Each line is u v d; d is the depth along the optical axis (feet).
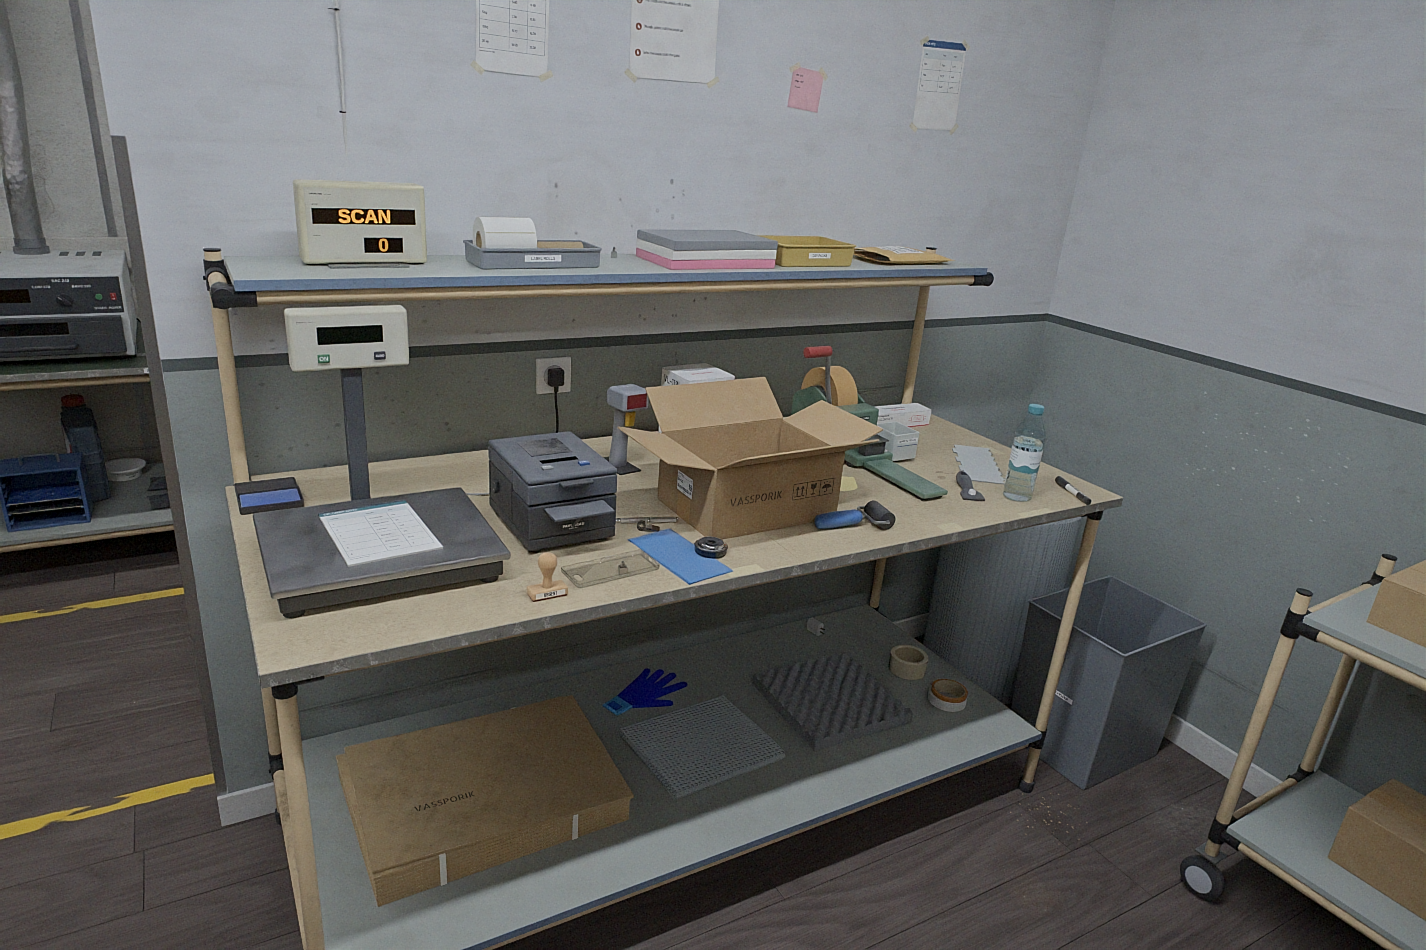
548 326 6.769
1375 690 7.152
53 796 7.042
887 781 6.923
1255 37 7.326
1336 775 7.489
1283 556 7.642
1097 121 8.650
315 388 6.110
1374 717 7.183
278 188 5.583
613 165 6.572
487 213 6.255
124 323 9.344
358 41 5.512
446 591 4.816
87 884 6.305
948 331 8.808
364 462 5.329
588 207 6.593
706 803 6.558
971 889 6.843
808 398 7.396
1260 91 7.344
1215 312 7.889
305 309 4.909
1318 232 7.101
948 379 9.045
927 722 7.654
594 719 7.366
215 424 5.885
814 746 7.180
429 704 7.436
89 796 7.069
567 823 6.067
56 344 9.046
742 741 7.242
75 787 7.147
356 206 5.382
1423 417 6.645
